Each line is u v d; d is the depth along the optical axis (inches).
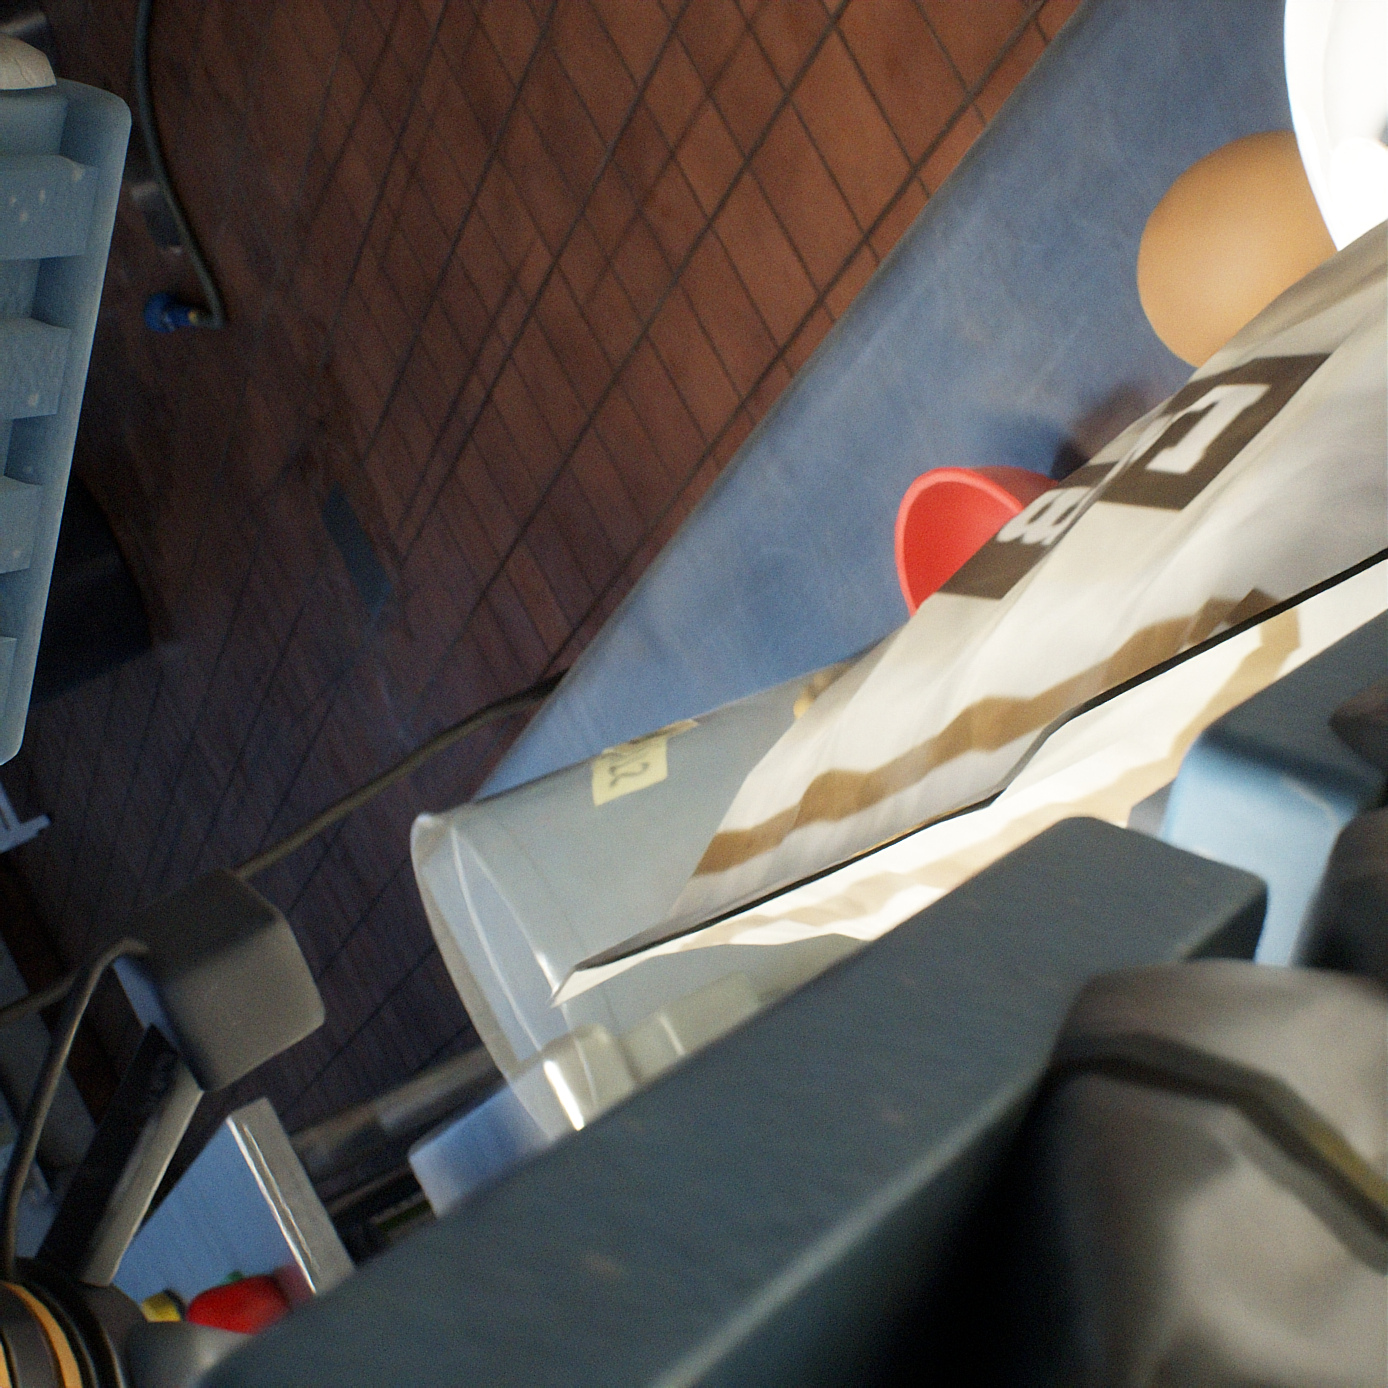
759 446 38.10
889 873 13.16
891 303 33.16
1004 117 29.35
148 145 204.66
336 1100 301.34
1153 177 27.44
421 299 170.01
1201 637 9.86
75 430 3.92
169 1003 19.09
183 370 227.21
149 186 212.81
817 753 14.29
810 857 13.50
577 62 136.01
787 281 126.26
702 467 143.47
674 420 144.07
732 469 39.24
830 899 13.87
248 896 19.54
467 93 149.87
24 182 3.66
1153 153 27.27
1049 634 11.60
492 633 185.46
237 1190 109.85
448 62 150.36
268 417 210.96
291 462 210.64
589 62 134.81
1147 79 26.85
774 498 38.38
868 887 13.55
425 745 49.62
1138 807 2.27
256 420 214.26
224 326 210.99
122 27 201.24
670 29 125.87
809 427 36.50
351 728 228.52
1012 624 11.93
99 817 360.79
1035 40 101.00
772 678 41.11
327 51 166.08
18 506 3.85
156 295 217.61
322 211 179.39
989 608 13.35
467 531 181.04
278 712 248.71
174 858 325.51
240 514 230.76
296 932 282.36
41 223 3.71
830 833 13.38
